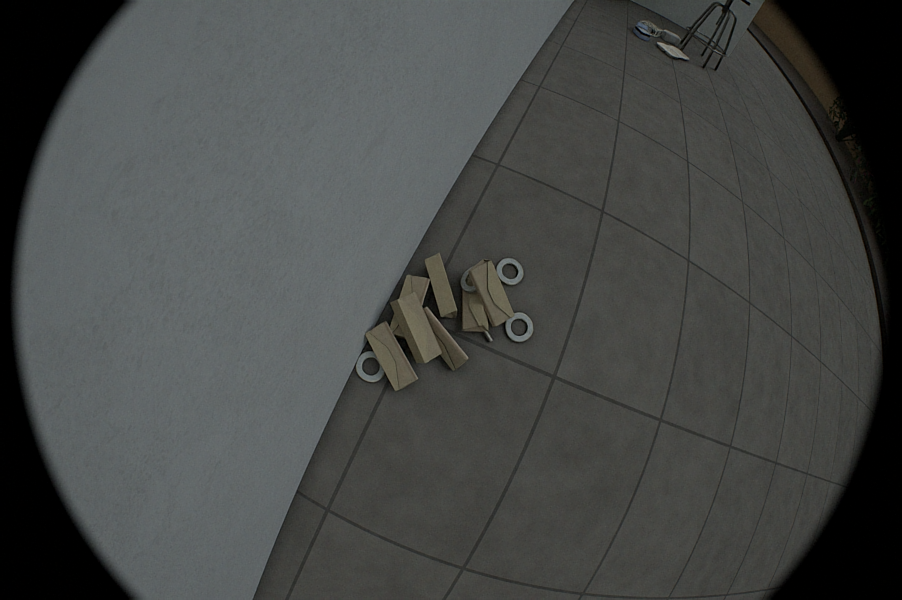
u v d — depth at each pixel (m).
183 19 0.098
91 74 0.064
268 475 0.509
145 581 0.164
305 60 0.227
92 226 0.110
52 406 0.090
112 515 0.138
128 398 0.170
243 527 0.441
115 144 0.104
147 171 0.139
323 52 0.241
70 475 0.098
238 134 0.207
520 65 1.129
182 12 0.094
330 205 0.409
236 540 0.418
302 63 0.226
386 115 0.427
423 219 0.875
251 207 0.267
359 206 0.492
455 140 0.814
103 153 0.098
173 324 0.215
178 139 0.153
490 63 0.752
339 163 0.381
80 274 0.109
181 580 0.241
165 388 0.218
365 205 0.510
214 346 0.282
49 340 0.089
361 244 0.565
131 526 0.162
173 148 0.152
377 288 0.756
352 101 0.334
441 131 0.680
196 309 0.240
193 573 0.274
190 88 0.138
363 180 0.464
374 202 0.538
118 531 0.142
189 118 0.152
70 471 0.099
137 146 0.122
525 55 1.124
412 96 0.467
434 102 0.561
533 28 1.010
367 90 0.348
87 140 0.083
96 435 0.132
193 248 0.213
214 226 0.229
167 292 0.198
